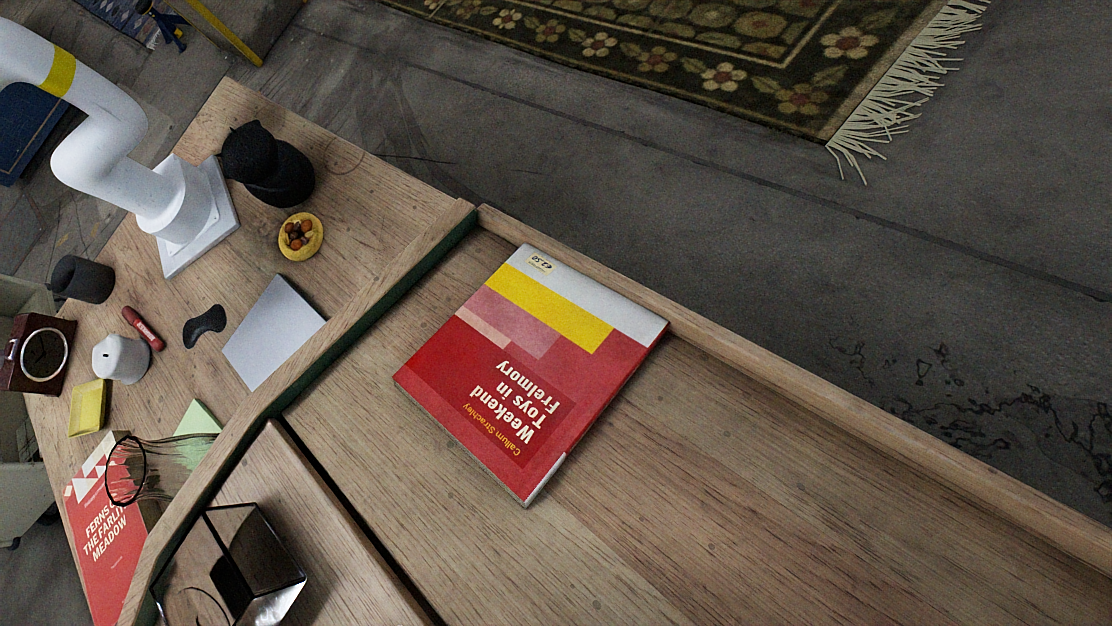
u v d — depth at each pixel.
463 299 0.541
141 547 0.684
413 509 0.422
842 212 1.028
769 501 0.362
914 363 0.897
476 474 0.426
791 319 1.008
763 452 0.382
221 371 0.774
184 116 2.566
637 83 1.356
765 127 1.159
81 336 1.011
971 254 0.909
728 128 1.200
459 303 0.539
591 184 1.324
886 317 0.937
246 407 0.496
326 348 0.513
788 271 1.039
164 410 0.808
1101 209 0.848
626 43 1.417
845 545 0.337
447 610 0.372
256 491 0.476
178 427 0.763
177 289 0.905
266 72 2.321
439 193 0.683
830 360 0.956
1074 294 0.830
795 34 1.195
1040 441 0.793
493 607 0.366
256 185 0.771
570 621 0.350
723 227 1.130
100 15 3.757
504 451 0.417
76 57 3.707
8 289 2.235
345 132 1.893
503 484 0.406
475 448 0.424
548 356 0.458
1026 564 0.309
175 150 1.085
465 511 0.411
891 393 0.898
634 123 1.324
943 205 0.953
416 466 0.444
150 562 0.493
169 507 0.501
